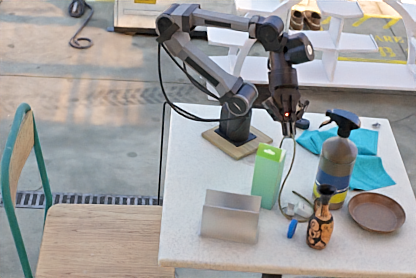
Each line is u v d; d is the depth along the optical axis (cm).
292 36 177.5
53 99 343.5
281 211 175.8
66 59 375.7
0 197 282.2
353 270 162.5
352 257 165.9
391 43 424.8
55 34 397.4
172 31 185.0
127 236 206.1
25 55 375.7
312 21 424.1
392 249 169.2
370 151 197.7
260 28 177.0
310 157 196.8
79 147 314.0
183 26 183.2
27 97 343.1
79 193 288.6
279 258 163.7
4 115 329.1
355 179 190.0
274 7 334.8
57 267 193.6
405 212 180.9
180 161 190.3
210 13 182.9
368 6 466.4
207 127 204.4
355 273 162.5
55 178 295.4
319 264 163.1
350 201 179.2
